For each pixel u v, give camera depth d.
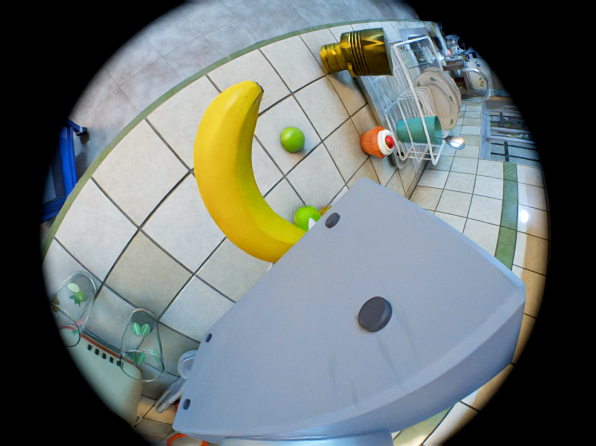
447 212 0.487
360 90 0.385
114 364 0.178
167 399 0.248
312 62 0.300
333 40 0.307
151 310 0.249
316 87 0.321
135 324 0.193
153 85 0.707
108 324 0.203
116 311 0.212
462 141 0.364
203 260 0.287
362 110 0.402
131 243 0.217
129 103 0.664
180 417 0.055
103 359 0.165
